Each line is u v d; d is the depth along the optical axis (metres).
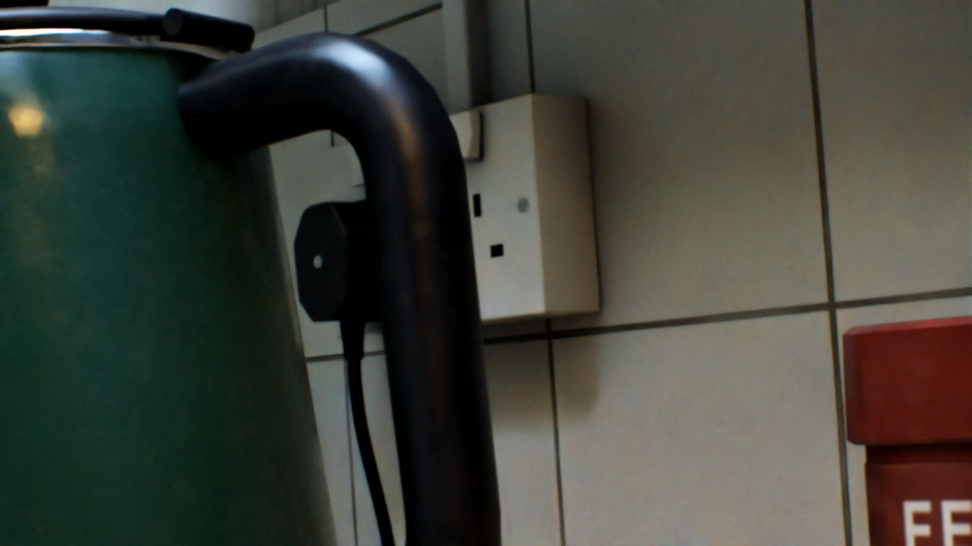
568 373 0.700
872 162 0.577
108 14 0.424
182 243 0.423
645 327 0.665
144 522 0.402
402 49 0.789
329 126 0.415
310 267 0.740
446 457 0.390
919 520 0.305
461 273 0.397
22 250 0.406
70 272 0.407
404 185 0.395
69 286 0.407
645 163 0.664
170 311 0.417
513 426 0.728
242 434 0.425
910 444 0.307
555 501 0.707
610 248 0.680
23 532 0.394
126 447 0.404
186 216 0.426
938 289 0.556
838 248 0.589
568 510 0.700
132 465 0.404
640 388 0.667
